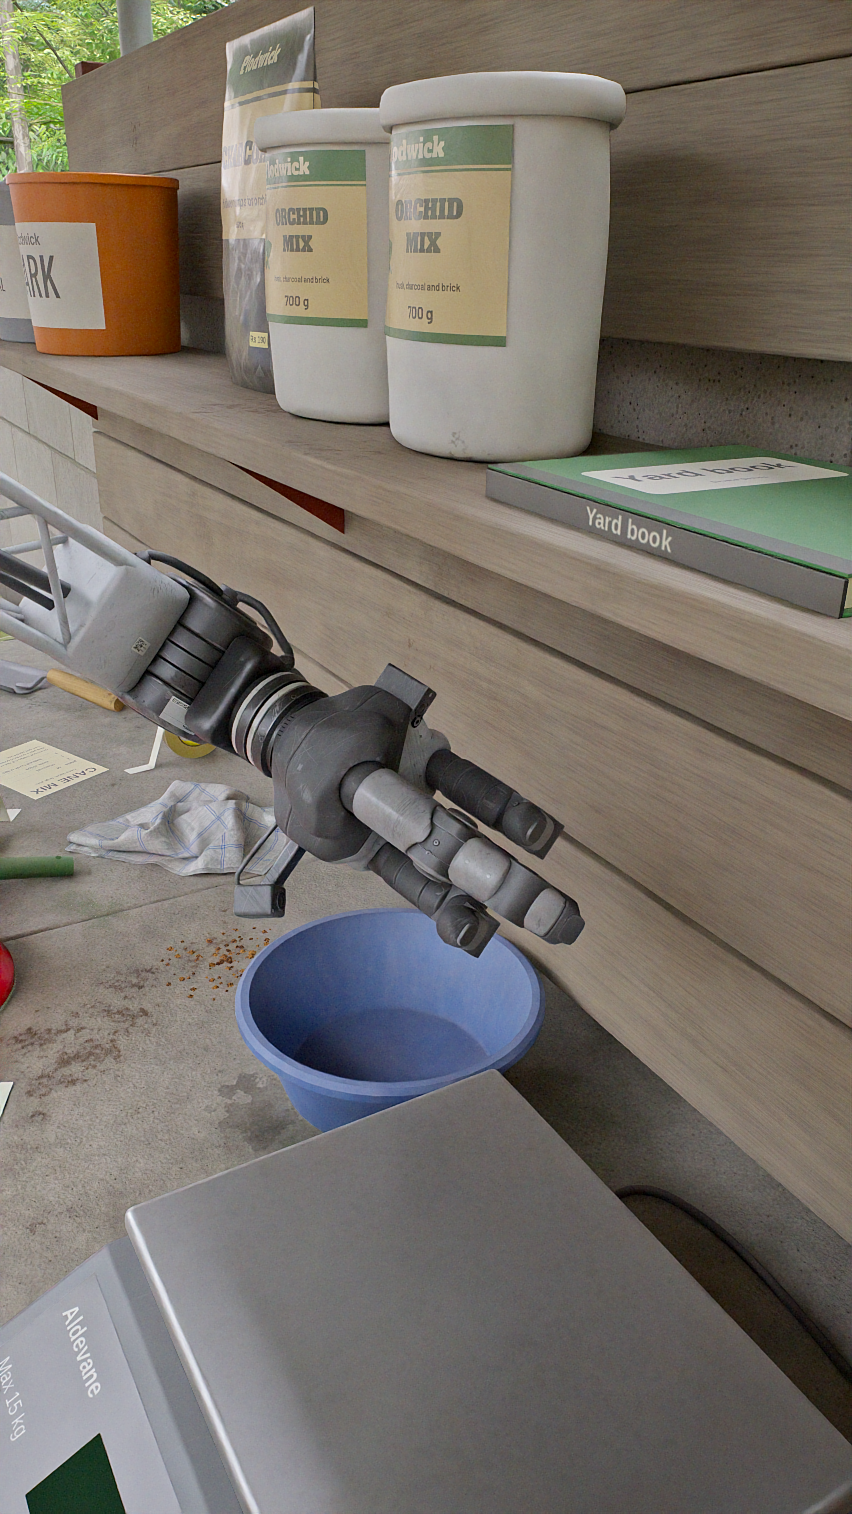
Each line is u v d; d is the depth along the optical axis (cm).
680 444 73.4
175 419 78.1
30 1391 55.3
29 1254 70.5
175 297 119.8
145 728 148.8
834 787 60.3
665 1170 77.7
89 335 115.1
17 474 272.5
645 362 74.8
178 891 110.9
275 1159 63.1
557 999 95.5
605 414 79.3
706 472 49.1
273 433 67.8
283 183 67.5
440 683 94.6
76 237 110.9
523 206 52.5
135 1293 57.6
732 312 59.1
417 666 97.6
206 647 66.1
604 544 42.5
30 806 127.4
